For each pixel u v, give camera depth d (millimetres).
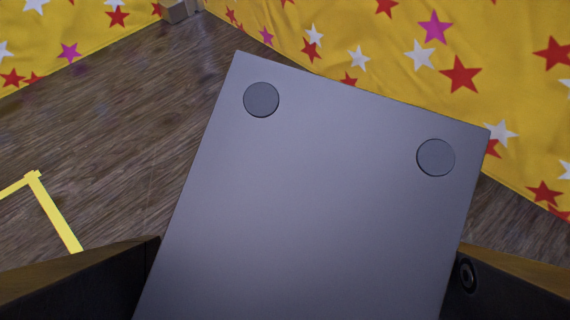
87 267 75
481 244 404
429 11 387
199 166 97
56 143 530
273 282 92
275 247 94
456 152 95
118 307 88
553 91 343
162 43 671
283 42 609
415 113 97
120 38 686
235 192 96
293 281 92
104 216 450
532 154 397
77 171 496
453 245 92
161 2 692
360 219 94
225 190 96
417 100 471
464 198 93
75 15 608
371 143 96
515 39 341
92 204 462
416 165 95
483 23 354
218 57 636
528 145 394
